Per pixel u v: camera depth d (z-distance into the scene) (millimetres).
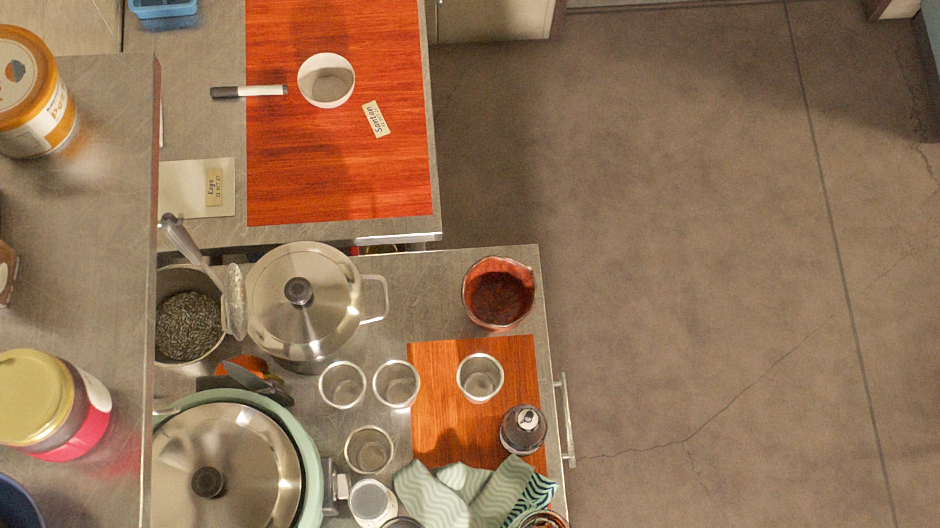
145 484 846
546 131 2623
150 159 935
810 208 2568
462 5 2527
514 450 1481
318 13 1741
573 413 2379
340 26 1733
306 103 1682
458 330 1591
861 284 2503
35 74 870
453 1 2507
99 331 879
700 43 2722
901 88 2690
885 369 2433
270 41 1720
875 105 2671
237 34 1724
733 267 2510
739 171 2598
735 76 2690
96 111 949
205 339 1557
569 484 2324
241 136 1661
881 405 2403
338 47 1719
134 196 922
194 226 1606
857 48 2728
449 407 1549
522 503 1470
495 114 2636
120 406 858
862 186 2592
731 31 2736
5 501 804
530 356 1578
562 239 2524
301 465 1412
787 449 2363
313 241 1604
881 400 2407
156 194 946
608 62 2696
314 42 1721
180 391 1548
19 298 887
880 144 2633
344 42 1723
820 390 2411
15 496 791
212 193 1621
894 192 2589
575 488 2321
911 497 2333
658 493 2322
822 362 2434
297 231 1608
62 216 913
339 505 1497
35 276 894
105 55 969
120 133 942
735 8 2761
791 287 2496
